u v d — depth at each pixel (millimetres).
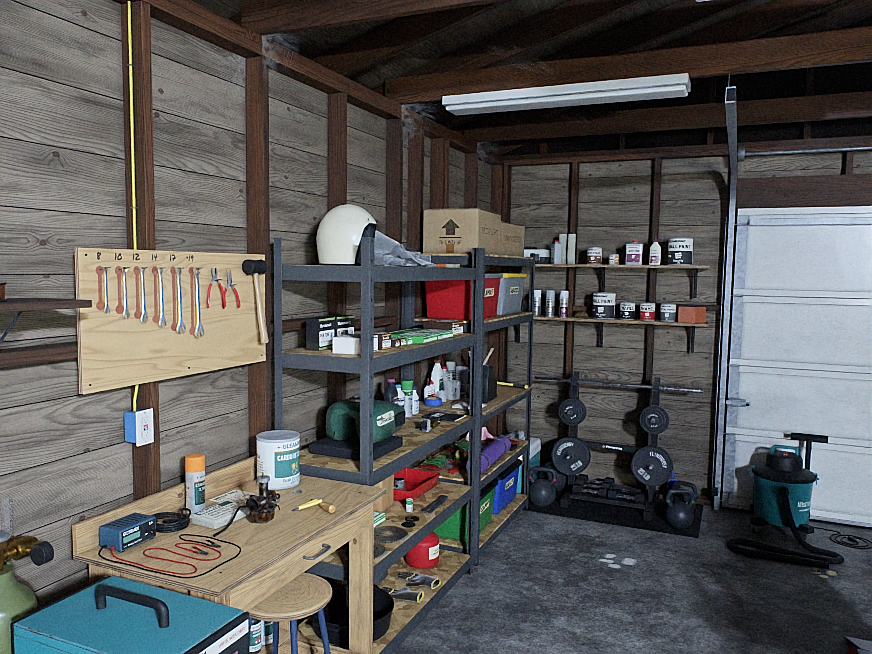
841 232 4603
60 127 2041
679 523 4566
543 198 5508
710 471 5155
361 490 2654
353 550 2686
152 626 1425
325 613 3216
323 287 3377
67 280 2088
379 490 2657
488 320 3986
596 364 5439
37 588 2047
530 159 5437
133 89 2218
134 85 2215
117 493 2298
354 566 2690
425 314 4287
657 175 5063
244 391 2869
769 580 3865
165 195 2425
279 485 2651
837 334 4657
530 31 3583
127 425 2266
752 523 4528
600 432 5467
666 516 4641
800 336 4748
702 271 5072
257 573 1965
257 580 2000
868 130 4589
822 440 4589
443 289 4018
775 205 4767
